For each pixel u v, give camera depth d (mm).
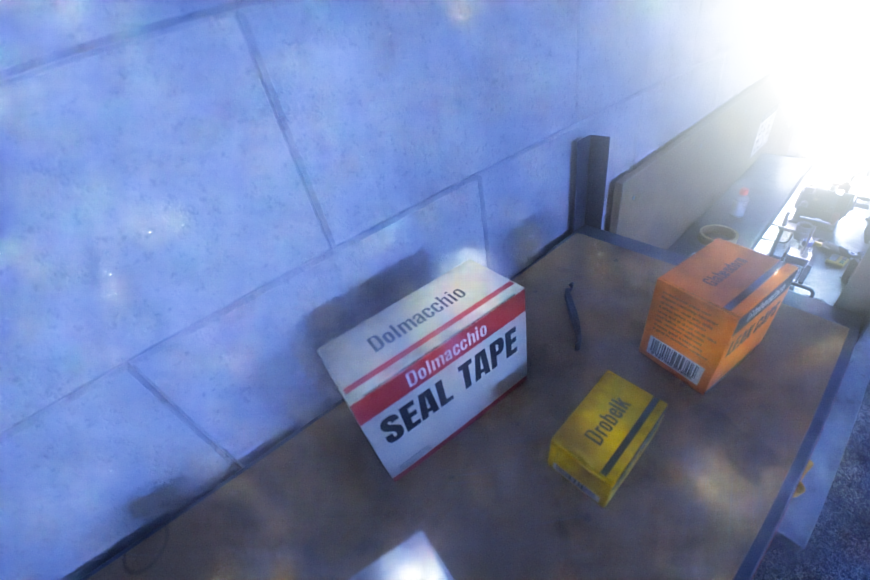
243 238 315
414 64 344
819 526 1273
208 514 356
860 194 2847
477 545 287
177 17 227
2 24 177
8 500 273
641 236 792
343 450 385
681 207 888
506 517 299
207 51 245
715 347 306
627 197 671
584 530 277
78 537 325
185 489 381
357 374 283
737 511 257
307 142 315
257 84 273
